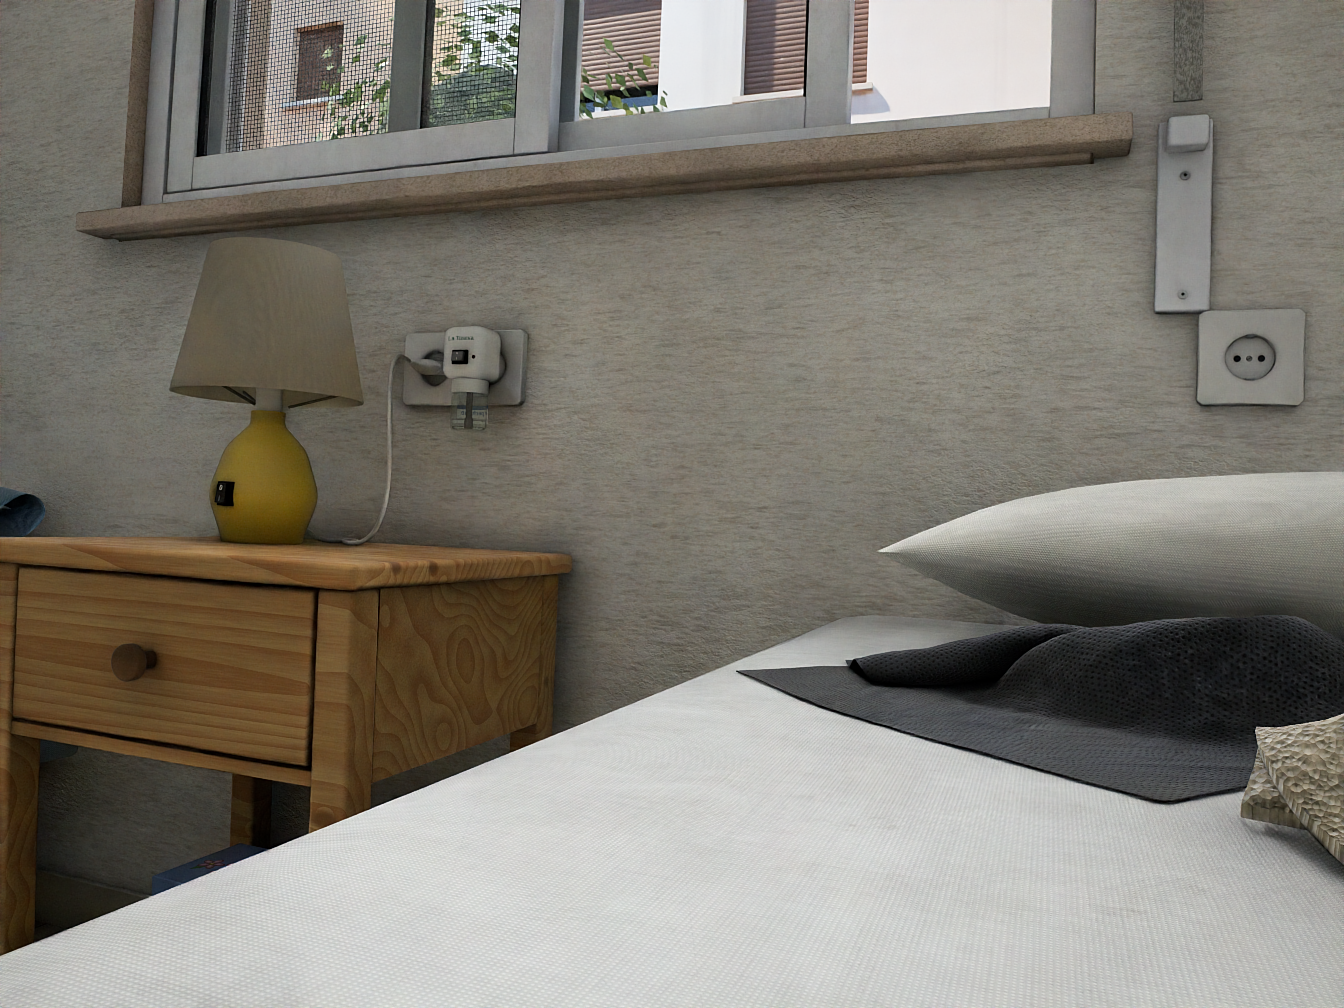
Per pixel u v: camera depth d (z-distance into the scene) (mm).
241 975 160
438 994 159
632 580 1065
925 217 969
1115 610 491
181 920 180
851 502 986
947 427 956
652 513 1059
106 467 1336
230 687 792
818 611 994
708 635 1033
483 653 933
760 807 273
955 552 503
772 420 1016
